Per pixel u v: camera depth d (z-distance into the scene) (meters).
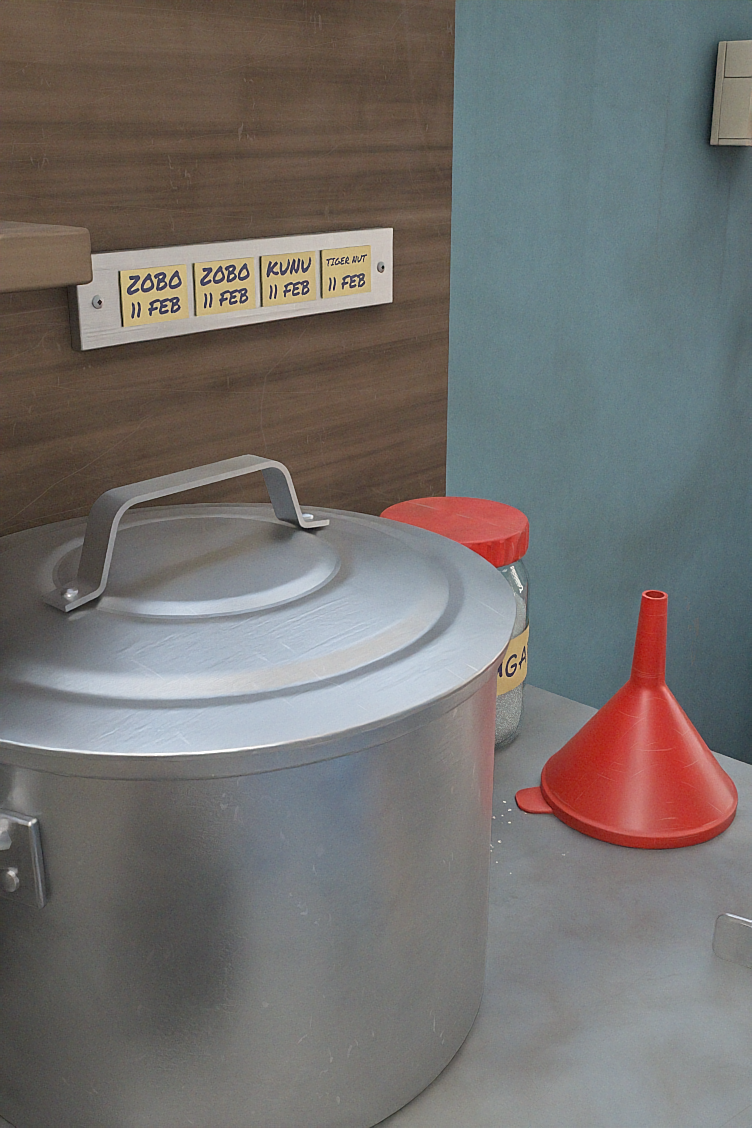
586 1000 0.458
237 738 0.320
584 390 0.995
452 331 0.847
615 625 1.133
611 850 0.554
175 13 0.506
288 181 0.576
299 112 0.571
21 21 0.456
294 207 0.583
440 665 0.360
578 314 0.962
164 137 0.517
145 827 0.330
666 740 0.565
